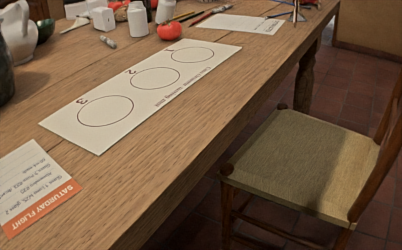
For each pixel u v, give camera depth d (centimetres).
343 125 165.9
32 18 230.6
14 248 23.8
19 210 28.0
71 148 37.0
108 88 50.1
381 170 50.6
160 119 41.5
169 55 60.9
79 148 37.0
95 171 33.3
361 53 259.2
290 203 68.9
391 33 232.8
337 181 70.9
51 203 29.0
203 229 114.5
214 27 76.1
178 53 61.5
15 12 58.9
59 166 34.0
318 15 85.9
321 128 89.7
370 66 234.3
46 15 242.5
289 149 82.5
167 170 33.0
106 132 39.3
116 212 28.2
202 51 61.7
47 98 49.4
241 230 113.0
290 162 78.0
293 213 117.7
